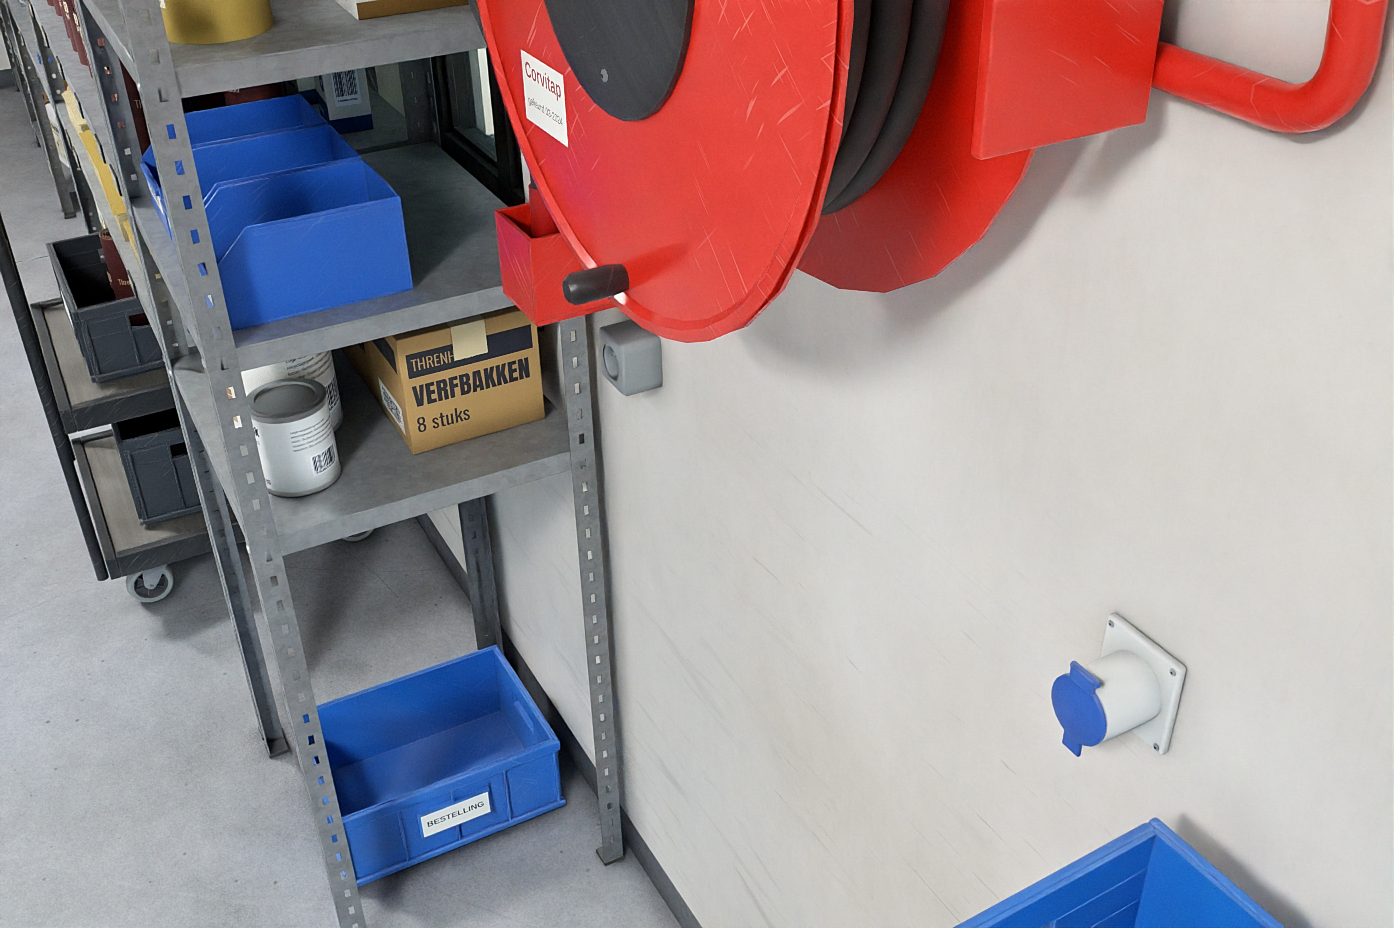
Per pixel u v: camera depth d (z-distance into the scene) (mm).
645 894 2296
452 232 1880
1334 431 801
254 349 1613
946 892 1387
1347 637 834
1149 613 993
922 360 1167
